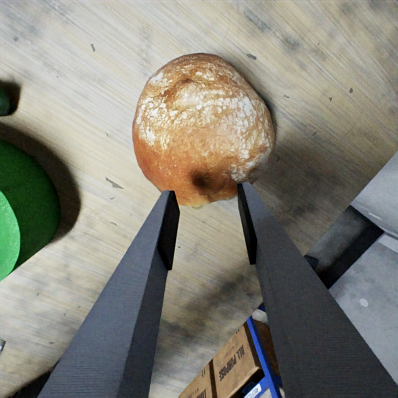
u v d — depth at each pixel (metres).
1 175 0.125
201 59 0.109
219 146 0.105
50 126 0.152
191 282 0.207
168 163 0.113
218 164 0.114
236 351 1.115
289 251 0.056
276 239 0.060
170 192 0.088
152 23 0.138
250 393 0.885
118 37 0.139
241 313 0.226
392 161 0.426
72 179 0.165
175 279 0.204
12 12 0.130
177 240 0.191
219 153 0.108
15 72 0.139
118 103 0.151
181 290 0.209
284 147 0.173
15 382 0.227
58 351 0.219
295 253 0.055
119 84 0.147
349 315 1.118
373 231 1.243
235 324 0.230
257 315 1.276
